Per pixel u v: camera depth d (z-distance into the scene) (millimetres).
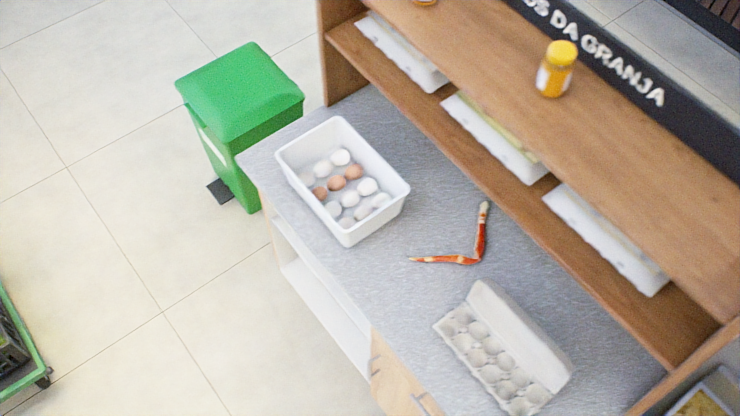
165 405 2438
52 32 3415
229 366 2515
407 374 1789
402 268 1770
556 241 1471
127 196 2904
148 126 3103
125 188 2925
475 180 1563
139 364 2517
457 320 1691
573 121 1338
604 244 1411
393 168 1936
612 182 1263
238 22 3457
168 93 3207
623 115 1347
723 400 1640
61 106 3163
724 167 1263
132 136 3073
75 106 3164
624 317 1379
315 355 2538
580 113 1349
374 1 1516
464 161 1582
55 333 2580
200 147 3042
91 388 2470
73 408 2432
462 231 1829
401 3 1513
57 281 2693
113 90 3216
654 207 1234
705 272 1166
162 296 2661
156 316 2618
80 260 2743
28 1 3532
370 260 1782
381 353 1900
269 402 2445
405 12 1498
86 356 2533
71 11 3494
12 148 3035
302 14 3489
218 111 2405
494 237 1819
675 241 1198
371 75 1721
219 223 2836
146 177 2956
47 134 3077
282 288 2681
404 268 1770
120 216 2852
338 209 1820
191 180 2948
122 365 2515
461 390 1602
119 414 2421
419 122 1642
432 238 1817
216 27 3438
